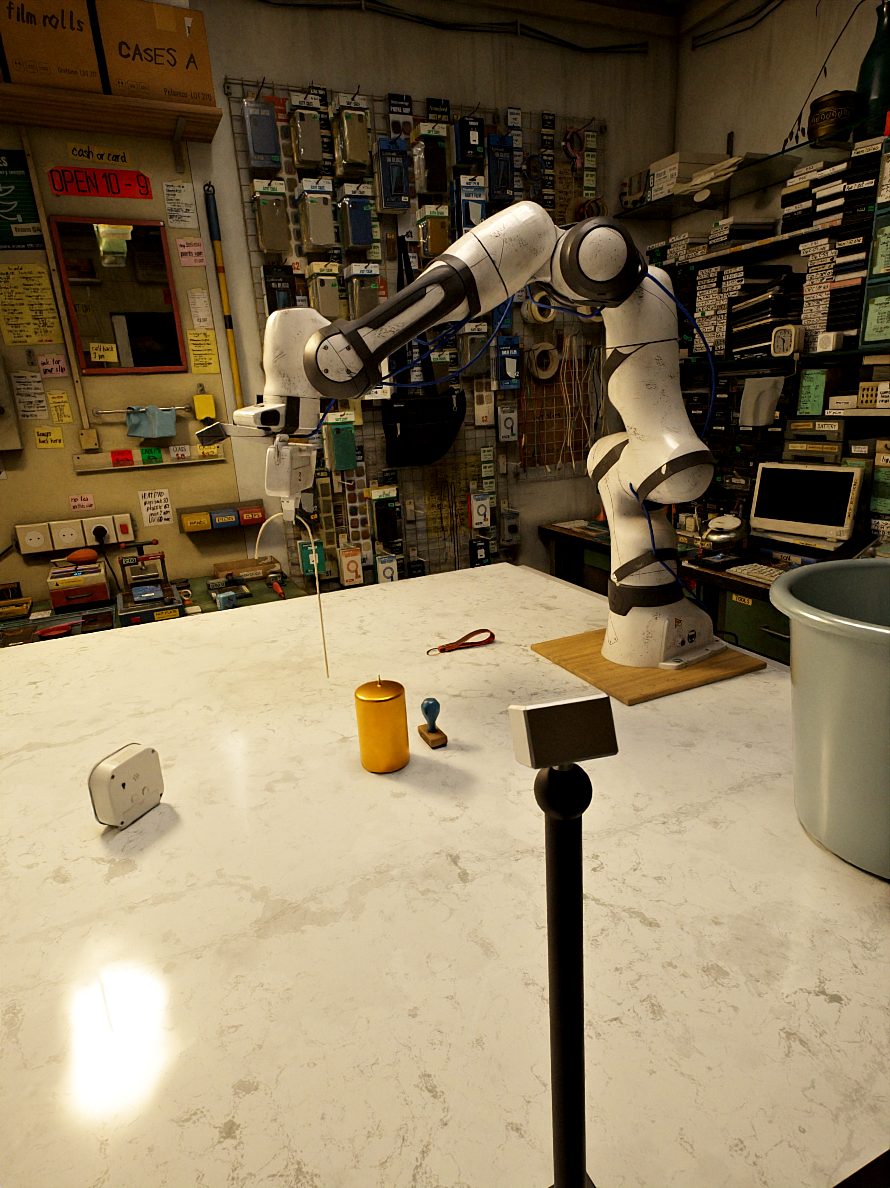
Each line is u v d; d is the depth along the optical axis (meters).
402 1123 0.504
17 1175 0.491
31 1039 0.591
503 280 1.048
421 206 2.428
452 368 2.610
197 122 1.984
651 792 0.874
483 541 2.785
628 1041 0.554
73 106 1.849
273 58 2.169
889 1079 0.518
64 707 1.225
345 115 2.150
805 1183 0.457
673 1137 0.486
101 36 1.822
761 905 0.684
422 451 2.470
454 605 1.659
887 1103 0.502
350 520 2.580
